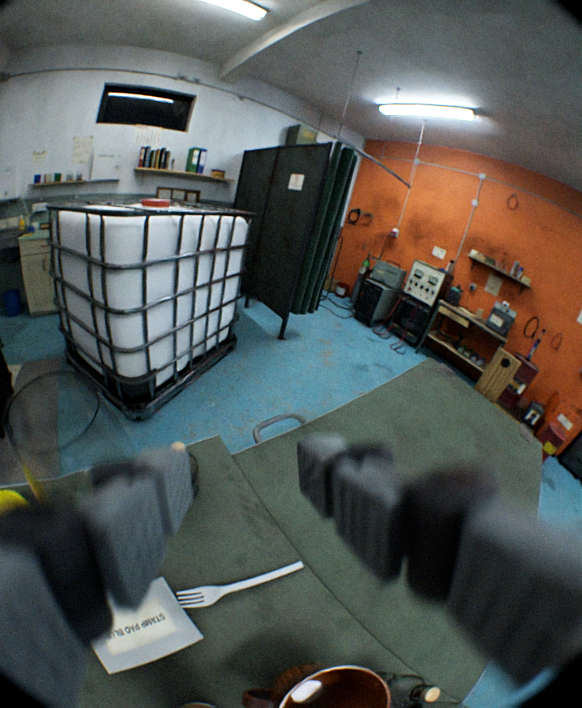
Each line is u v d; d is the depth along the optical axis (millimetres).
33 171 1387
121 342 1095
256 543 236
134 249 915
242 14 897
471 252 2638
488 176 2205
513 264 2255
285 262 2389
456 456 423
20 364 1305
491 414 583
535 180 1691
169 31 1039
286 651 125
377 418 492
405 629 146
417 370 716
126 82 1428
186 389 1693
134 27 845
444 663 86
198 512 254
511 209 2095
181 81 1740
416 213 3232
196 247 1293
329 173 1813
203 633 130
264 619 157
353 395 2068
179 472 56
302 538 259
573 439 1480
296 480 337
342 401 1970
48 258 1682
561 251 1674
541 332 2064
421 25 633
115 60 1176
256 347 2383
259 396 1817
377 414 503
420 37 765
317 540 259
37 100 943
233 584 180
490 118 1325
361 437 437
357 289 4220
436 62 975
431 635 131
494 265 2473
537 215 1825
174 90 1774
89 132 1555
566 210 1469
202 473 303
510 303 2377
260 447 376
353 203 4114
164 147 2004
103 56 1063
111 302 990
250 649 123
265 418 1644
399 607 176
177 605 143
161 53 1385
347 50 1249
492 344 2647
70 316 1181
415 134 2595
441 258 3077
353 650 126
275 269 2533
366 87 1832
